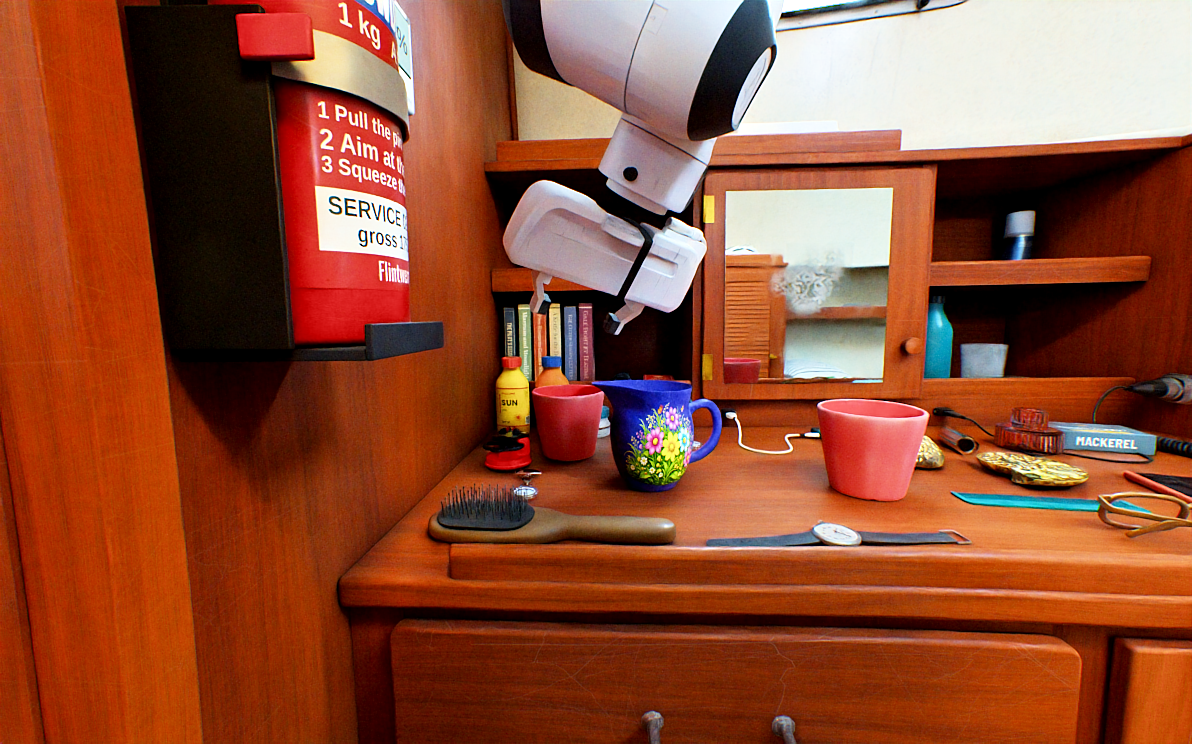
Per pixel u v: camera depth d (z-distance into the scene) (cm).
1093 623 32.5
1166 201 74.1
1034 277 77.1
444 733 35.8
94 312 16.3
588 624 35.2
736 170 77.4
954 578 33.1
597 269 43.7
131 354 17.5
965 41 76.7
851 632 33.8
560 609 34.6
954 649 32.8
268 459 28.6
